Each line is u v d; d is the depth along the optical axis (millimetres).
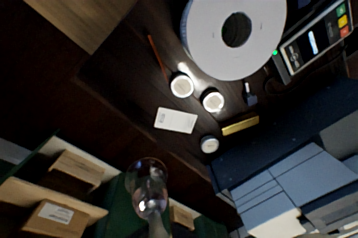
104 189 1556
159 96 352
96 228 1186
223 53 230
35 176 1323
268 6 207
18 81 1117
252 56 238
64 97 1217
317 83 391
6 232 1027
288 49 298
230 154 439
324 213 271
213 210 2411
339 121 313
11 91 1145
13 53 1030
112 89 329
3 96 1156
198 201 2222
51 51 1050
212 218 2511
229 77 251
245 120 388
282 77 332
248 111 406
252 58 240
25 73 1097
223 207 2405
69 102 1243
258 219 304
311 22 283
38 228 926
